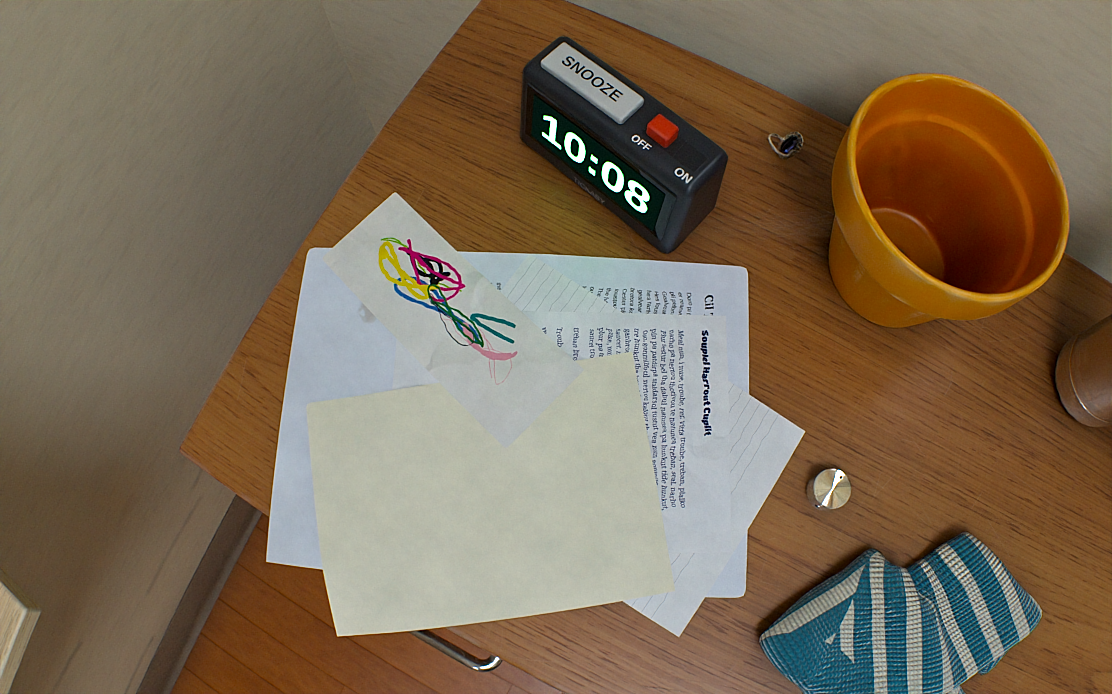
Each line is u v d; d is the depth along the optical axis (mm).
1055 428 468
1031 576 440
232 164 790
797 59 532
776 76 562
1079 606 433
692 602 438
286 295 491
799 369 479
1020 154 402
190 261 798
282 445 462
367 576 440
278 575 1220
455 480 456
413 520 450
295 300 490
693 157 433
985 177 432
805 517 453
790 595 440
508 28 553
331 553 443
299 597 1211
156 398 844
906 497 456
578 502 453
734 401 472
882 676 406
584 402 470
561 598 438
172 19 589
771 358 481
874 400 474
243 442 463
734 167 520
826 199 514
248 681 1165
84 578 819
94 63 527
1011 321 490
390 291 491
